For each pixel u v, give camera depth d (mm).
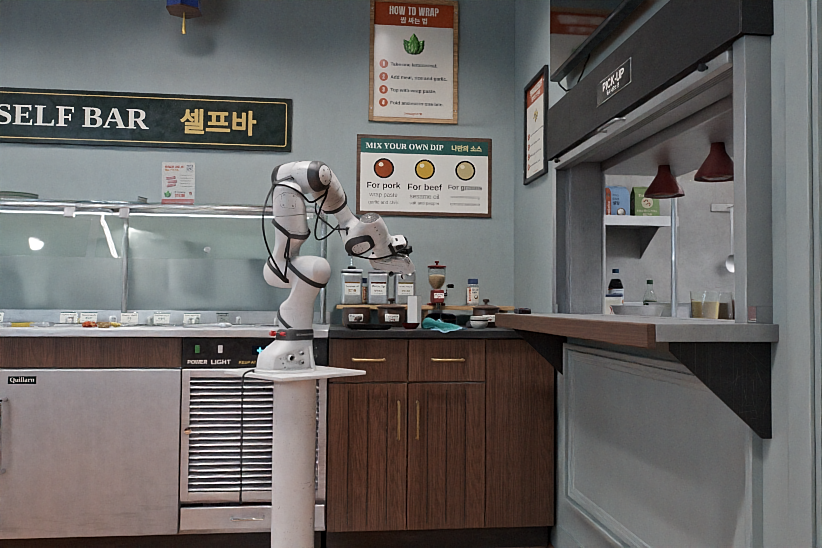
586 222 2744
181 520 2673
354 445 2753
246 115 3451
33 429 2617
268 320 3432
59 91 3357
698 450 1760
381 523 2756
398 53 3560
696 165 2612
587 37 2336
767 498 1478
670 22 1775
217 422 2714
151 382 2670
